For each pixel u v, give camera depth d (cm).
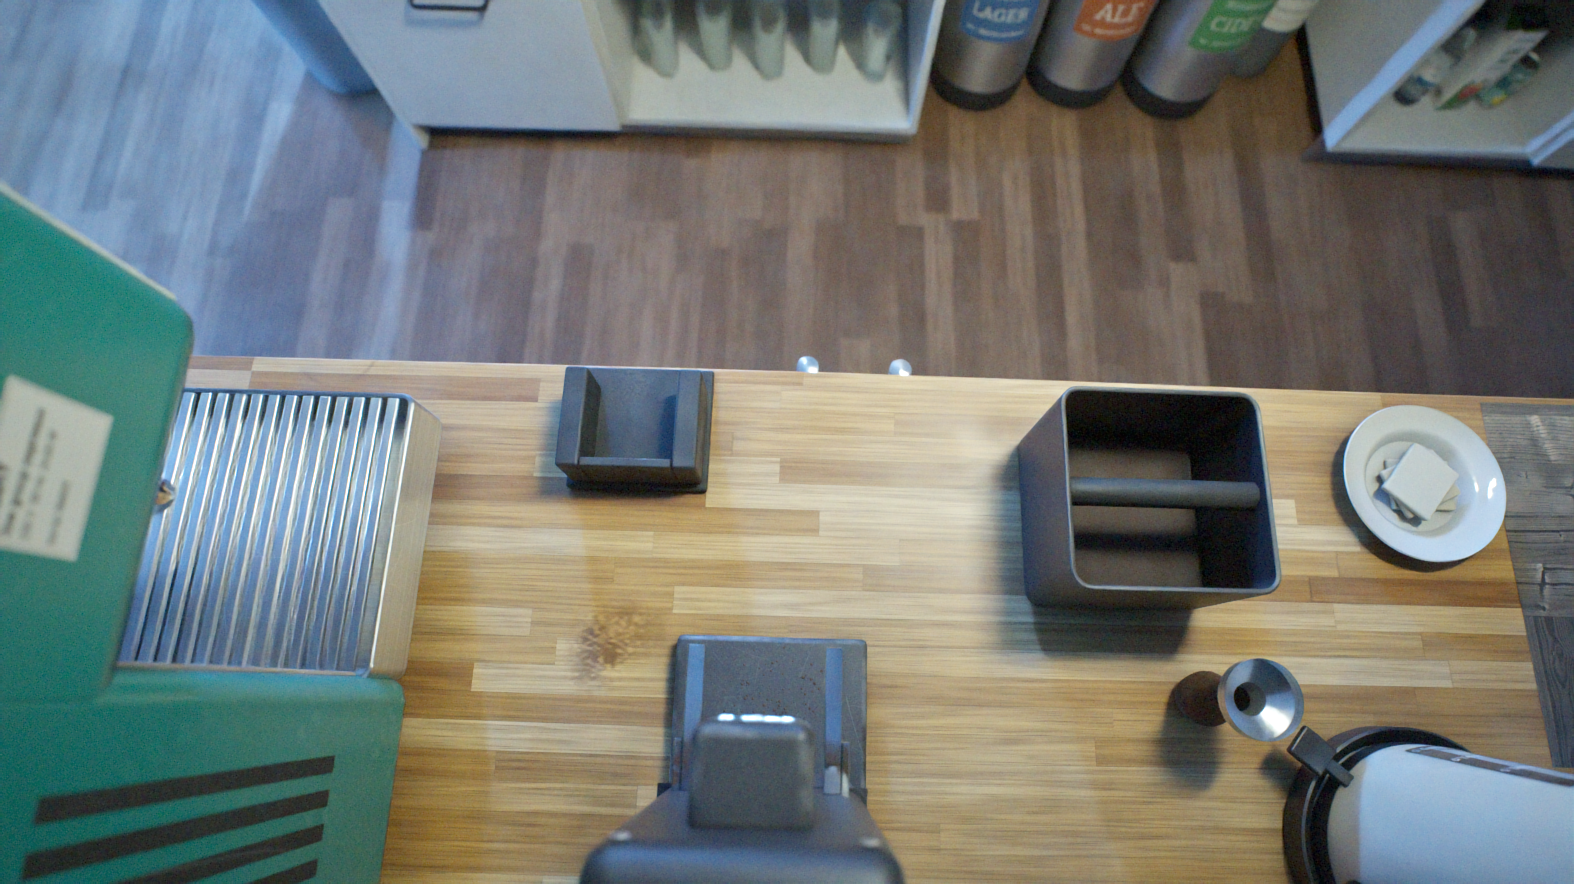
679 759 41.8
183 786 33.2
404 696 52.8
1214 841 55.3
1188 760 56.7
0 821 25.4
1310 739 53.2
